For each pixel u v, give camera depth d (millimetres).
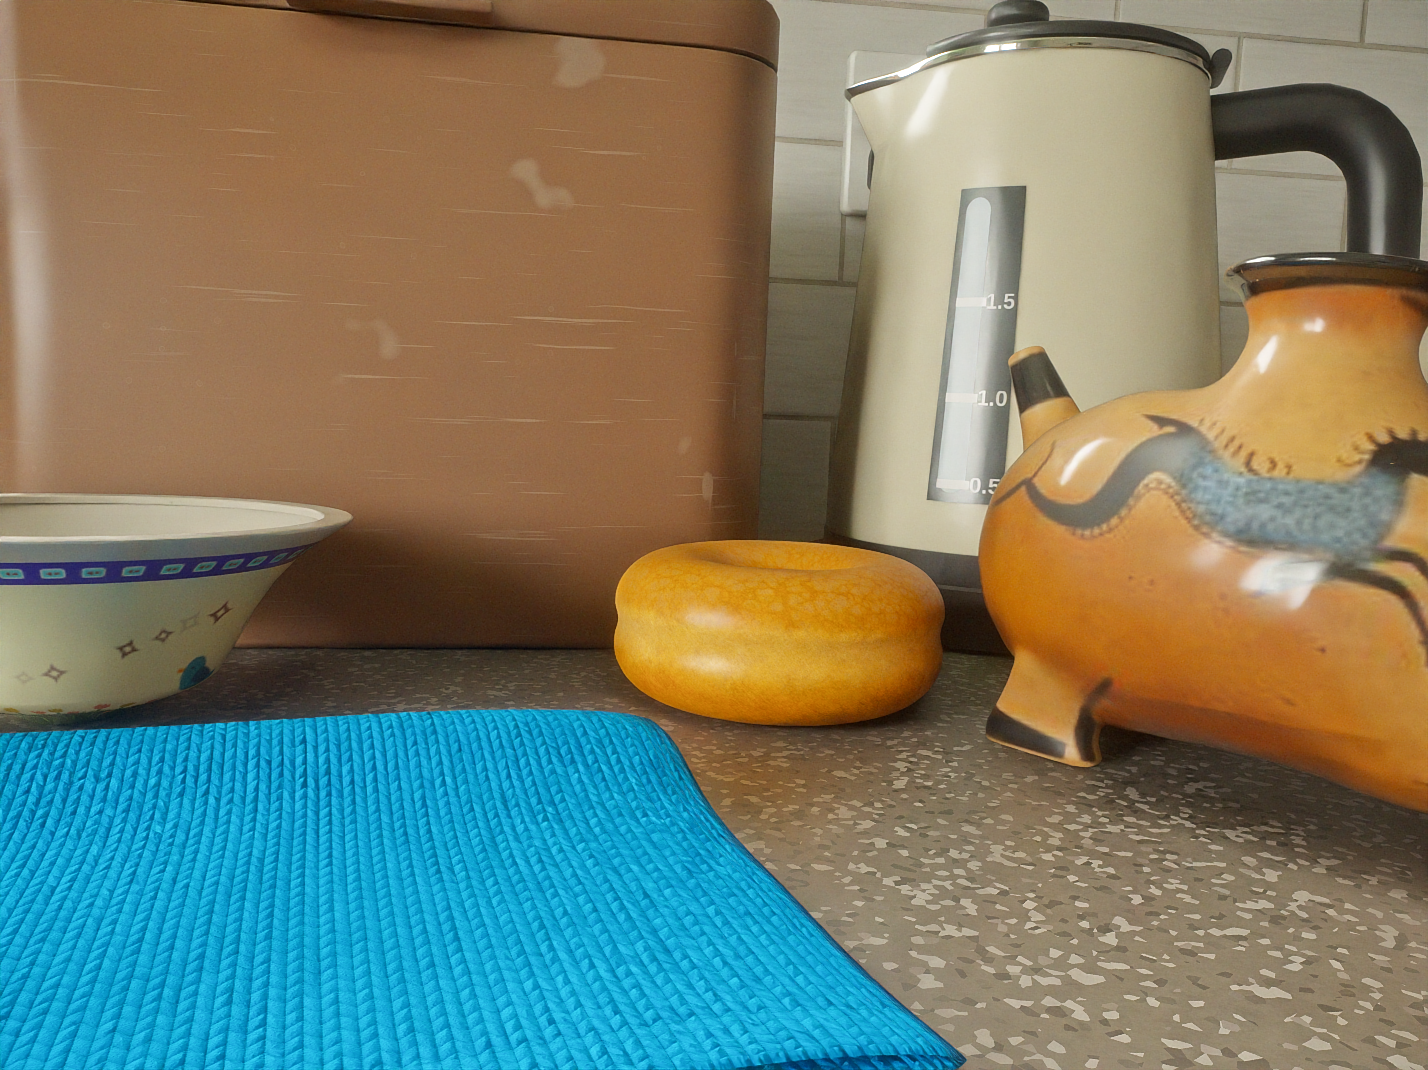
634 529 373
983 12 626
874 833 225
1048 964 174
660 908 166
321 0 332
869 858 212
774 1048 128
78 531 324
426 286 353
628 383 367
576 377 364
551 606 371
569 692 322
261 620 357
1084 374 390
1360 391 231
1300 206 663
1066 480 256
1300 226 665
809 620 280
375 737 215
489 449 362
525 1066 123
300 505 326
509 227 356
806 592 284
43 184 333
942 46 416
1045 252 392
